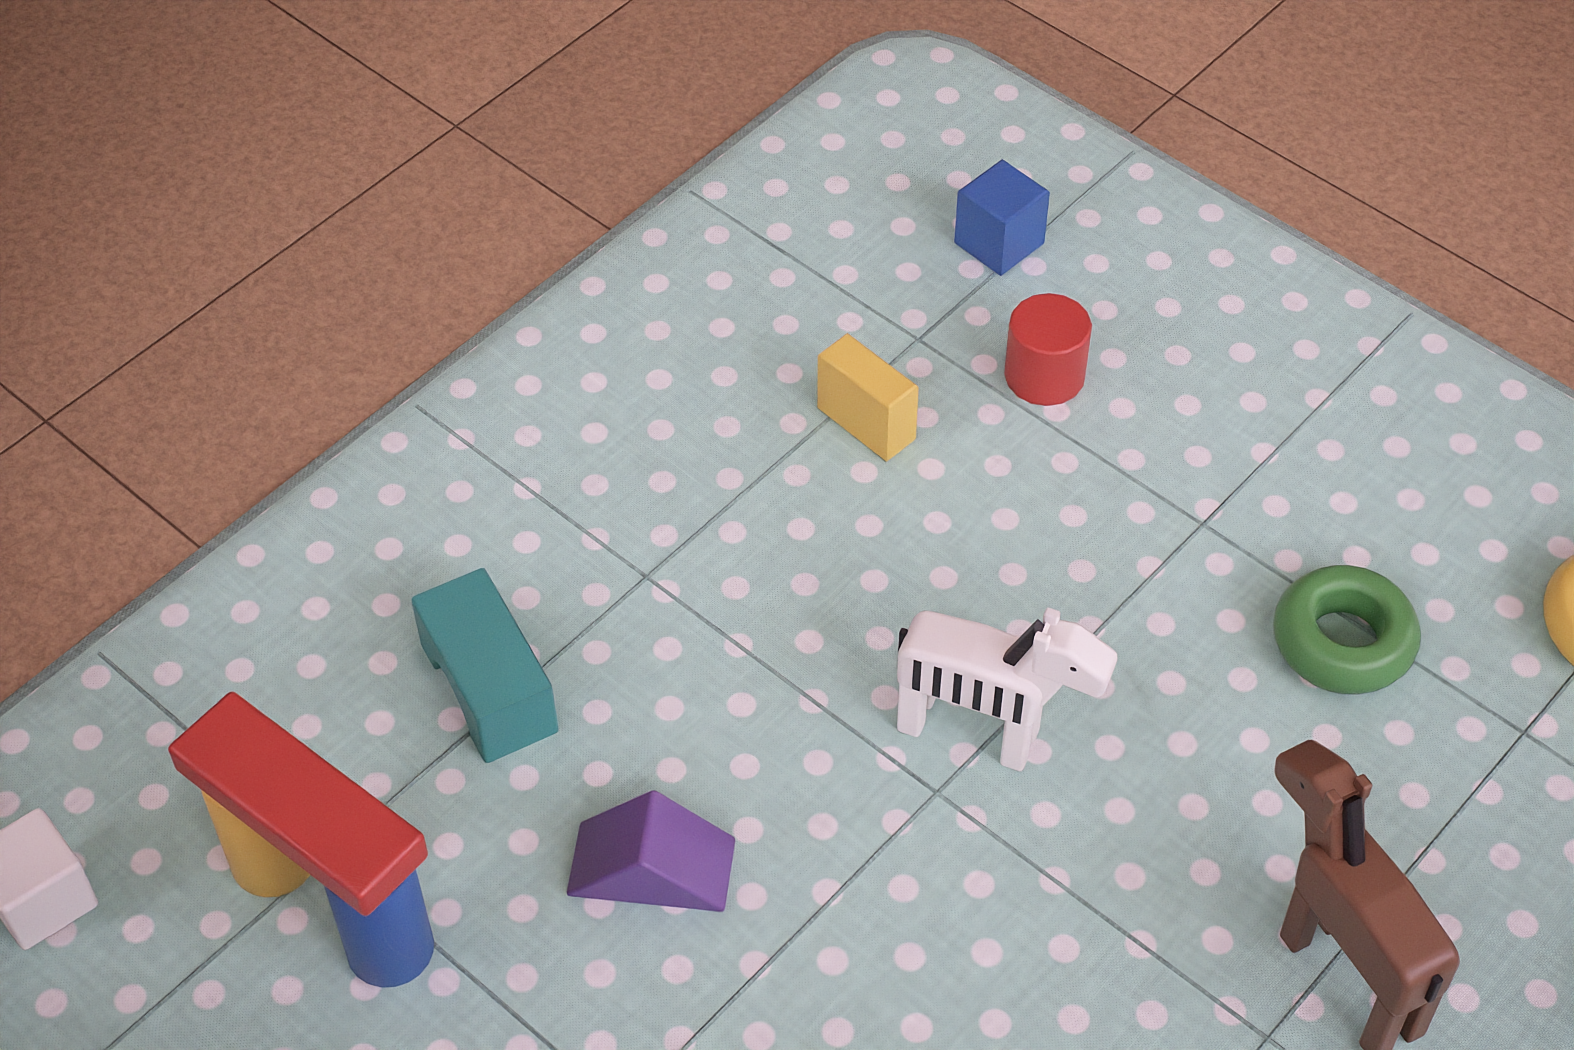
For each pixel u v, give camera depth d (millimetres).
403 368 1360
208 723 1089
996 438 1314
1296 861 1159
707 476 1299
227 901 1148
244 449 1326
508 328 1365
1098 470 1301
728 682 1221
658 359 1349
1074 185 1428
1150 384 1337
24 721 1208
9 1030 1109
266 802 1064
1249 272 1386
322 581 1259
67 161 1459
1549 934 1135
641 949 1132
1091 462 1304
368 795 1067
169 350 1368
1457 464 1302
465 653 1183
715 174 1435
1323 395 1331
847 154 1444
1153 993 1118
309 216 1431
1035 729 1188
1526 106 1482
